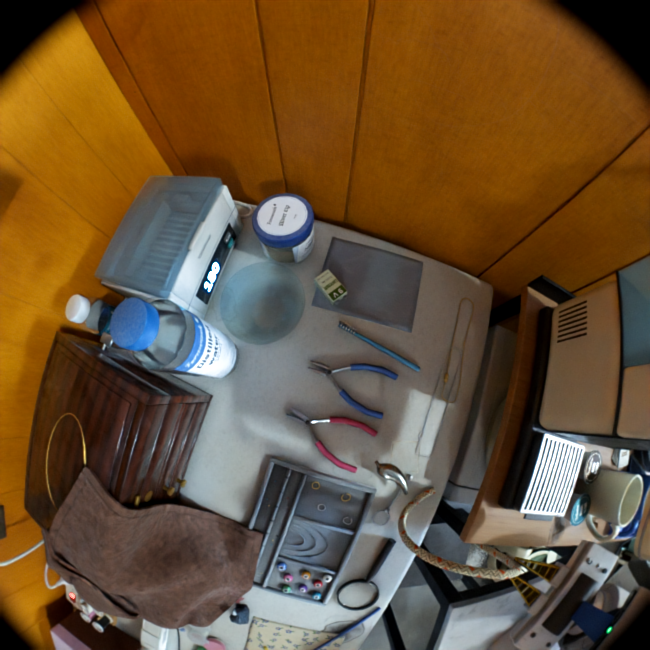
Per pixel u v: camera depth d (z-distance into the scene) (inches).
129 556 7.60
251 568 11.49
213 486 12.97
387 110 7.61
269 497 12.72
